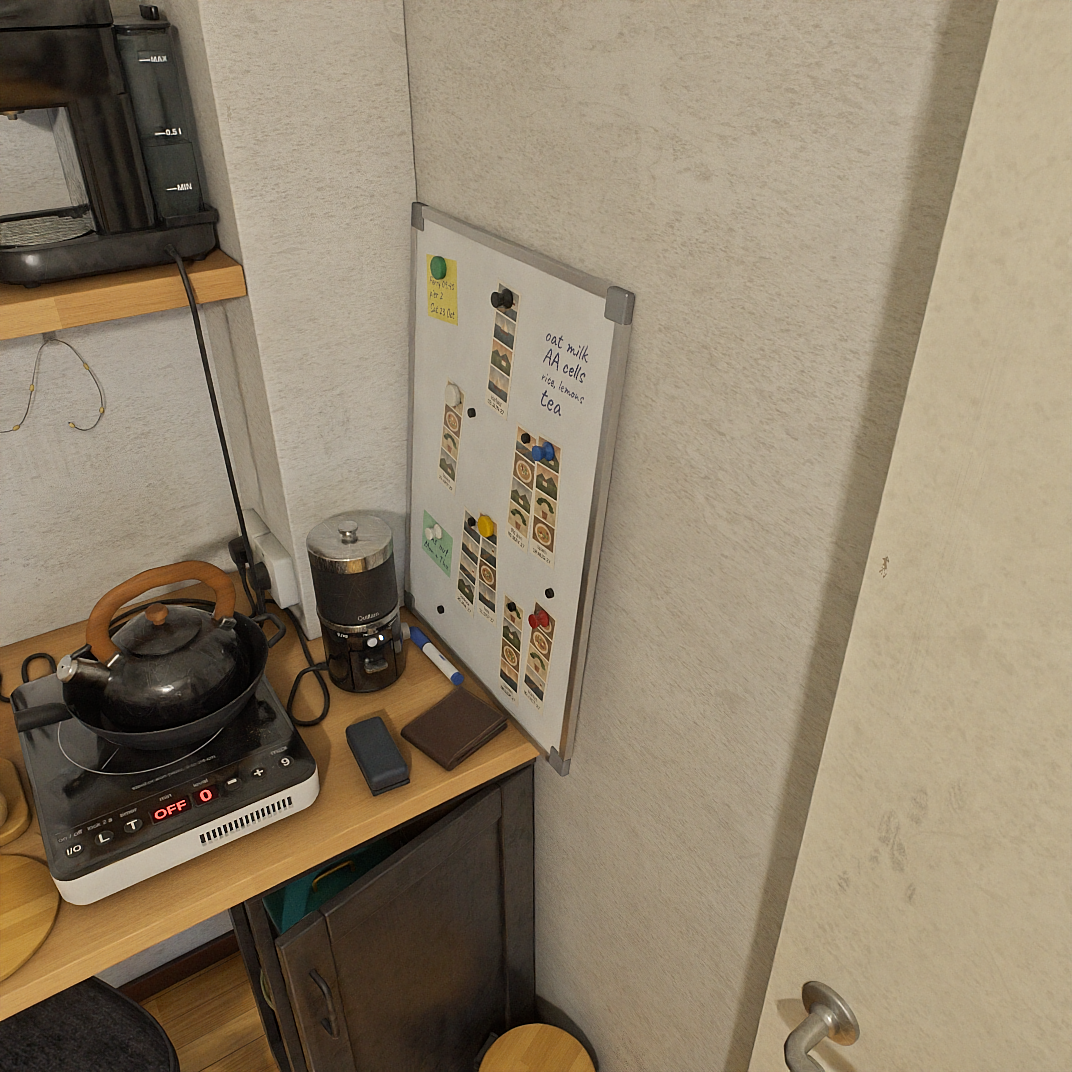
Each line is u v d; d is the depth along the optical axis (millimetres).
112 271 1029
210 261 1085
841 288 661
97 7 924
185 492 1419
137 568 1432
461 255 1081
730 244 738
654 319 845
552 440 1006
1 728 1222
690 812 1060
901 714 576
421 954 1345
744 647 882
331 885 1345
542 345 983
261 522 1392
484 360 1089
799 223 675
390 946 1278
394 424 1289
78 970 950
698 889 1099
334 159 1076
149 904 999
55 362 1232
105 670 1084
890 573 546
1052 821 514
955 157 561
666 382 858
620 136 807
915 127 577
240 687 1142
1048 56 389
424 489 1301
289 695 1274
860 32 588
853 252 643
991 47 405
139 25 955
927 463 501
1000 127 413
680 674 989
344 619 1198
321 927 1131
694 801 1045
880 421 668
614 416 911
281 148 1038
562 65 843
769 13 641
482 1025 1581
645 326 859
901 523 527
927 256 597
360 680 1255
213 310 1258
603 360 902
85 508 1344
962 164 432
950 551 508
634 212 823
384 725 1186
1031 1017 575
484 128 982
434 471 1262
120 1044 1112
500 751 1186
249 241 1065
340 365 1201
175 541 1447
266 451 1252
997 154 418
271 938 1224
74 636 1382
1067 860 515
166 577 1087
